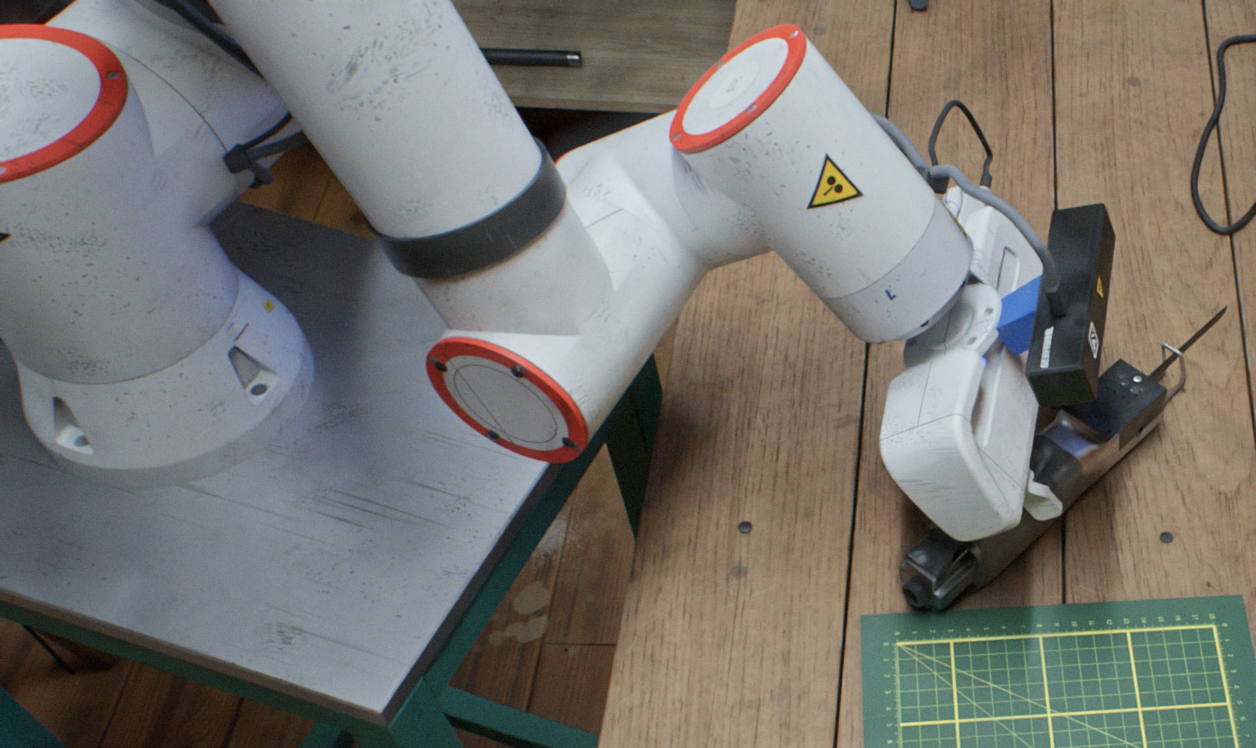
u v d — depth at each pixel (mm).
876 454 882
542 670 1771
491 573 828
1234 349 958
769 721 772
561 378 646
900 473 726
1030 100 1088
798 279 961
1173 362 947
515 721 1507
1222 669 811
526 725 1505
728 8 2144
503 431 685
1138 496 881
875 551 841
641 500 1040
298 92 550
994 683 794
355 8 532
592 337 661
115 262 723
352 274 925
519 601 1824
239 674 768
